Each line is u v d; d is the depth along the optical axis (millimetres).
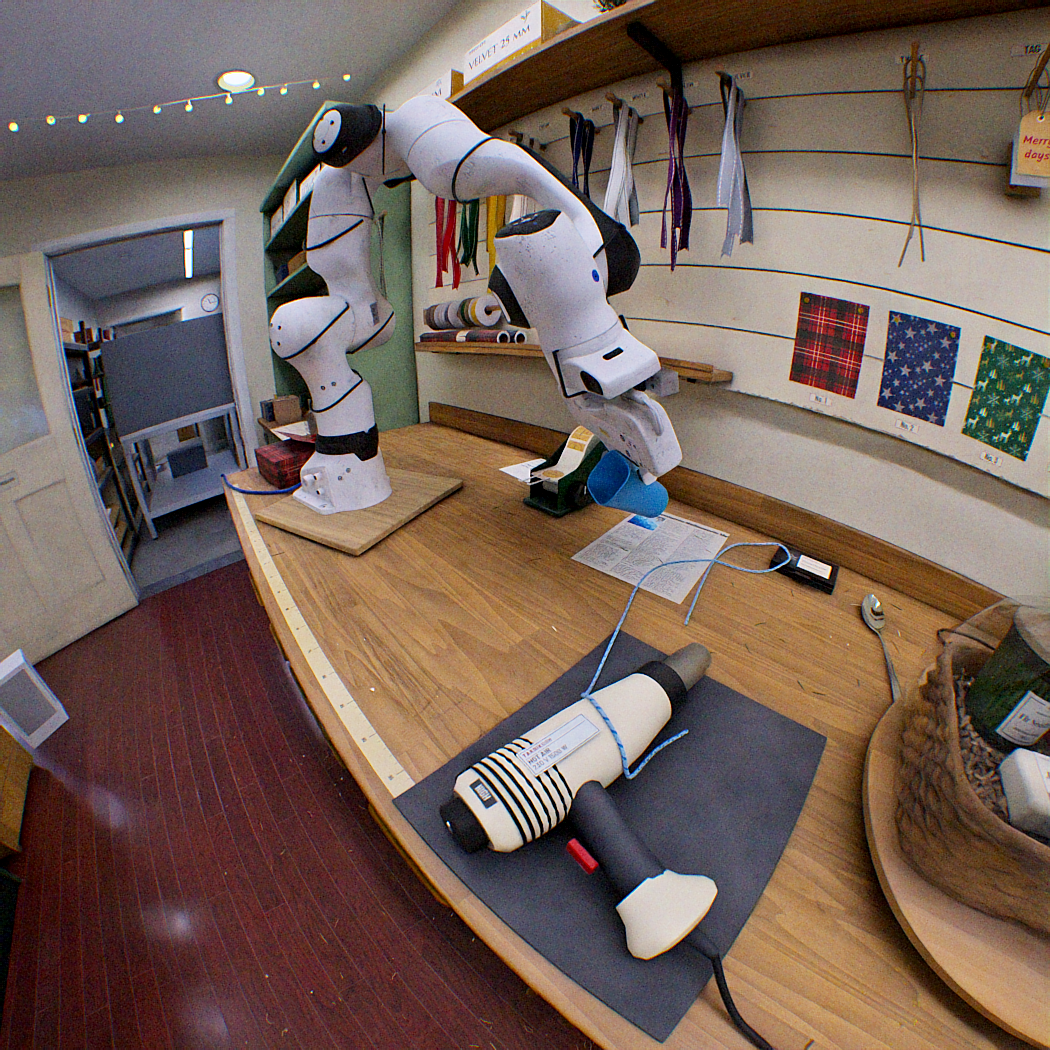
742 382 619
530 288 338
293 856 833
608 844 209
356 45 726
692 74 399
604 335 365
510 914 201
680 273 620
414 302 1282
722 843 235
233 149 1209
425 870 231
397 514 710
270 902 689
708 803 269
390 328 689
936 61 156
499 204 787
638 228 636
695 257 586
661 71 428
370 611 500
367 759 314
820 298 464
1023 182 153
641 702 299
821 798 252
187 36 432
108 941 410
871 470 511
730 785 281
